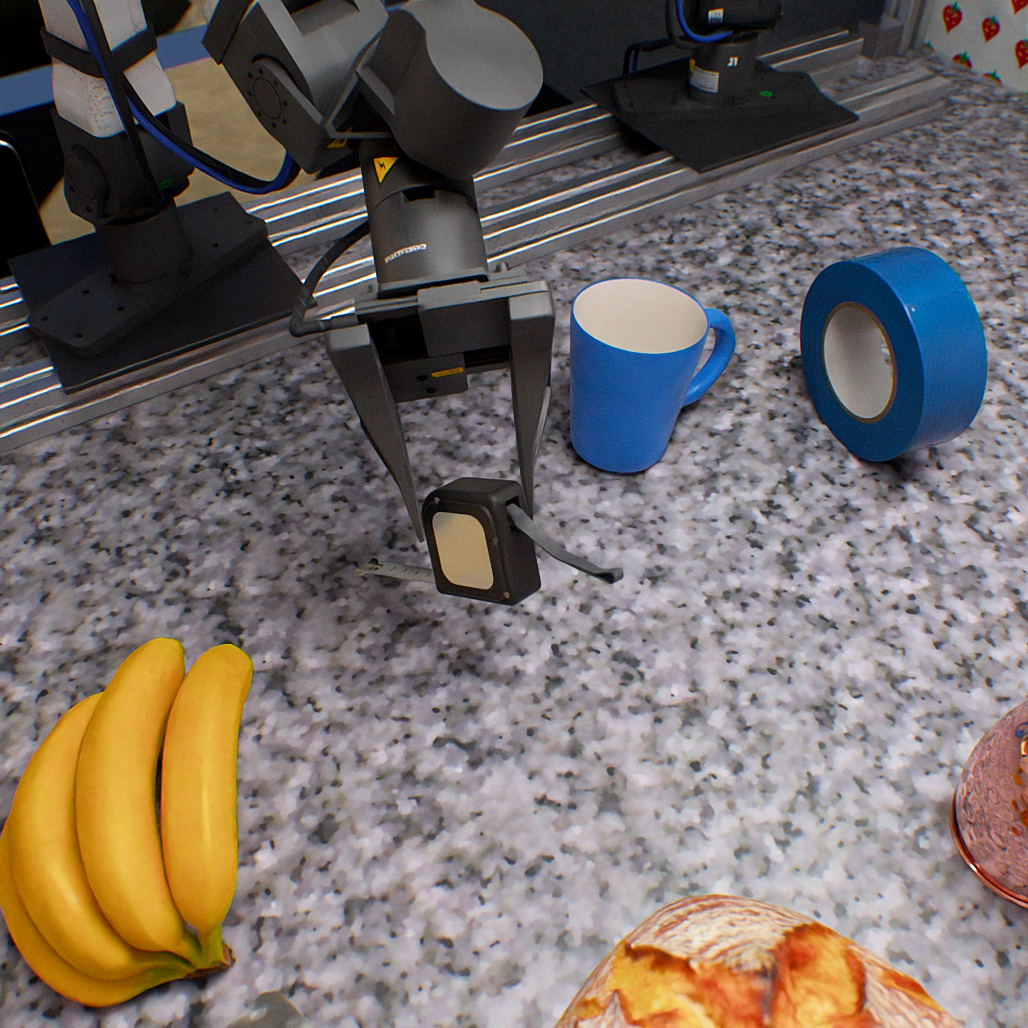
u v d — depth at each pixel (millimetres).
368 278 809
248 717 584
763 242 905
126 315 753
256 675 603
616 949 443
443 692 593
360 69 471
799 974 398
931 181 974
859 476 706
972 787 495
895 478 705
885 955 487
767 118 967
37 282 802
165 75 668
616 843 529
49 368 739
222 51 512
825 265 880
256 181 656
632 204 918
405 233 488
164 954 469
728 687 592
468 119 446
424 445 734
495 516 497
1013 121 1056
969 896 506
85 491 709
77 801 459
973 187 966
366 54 470
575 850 527
